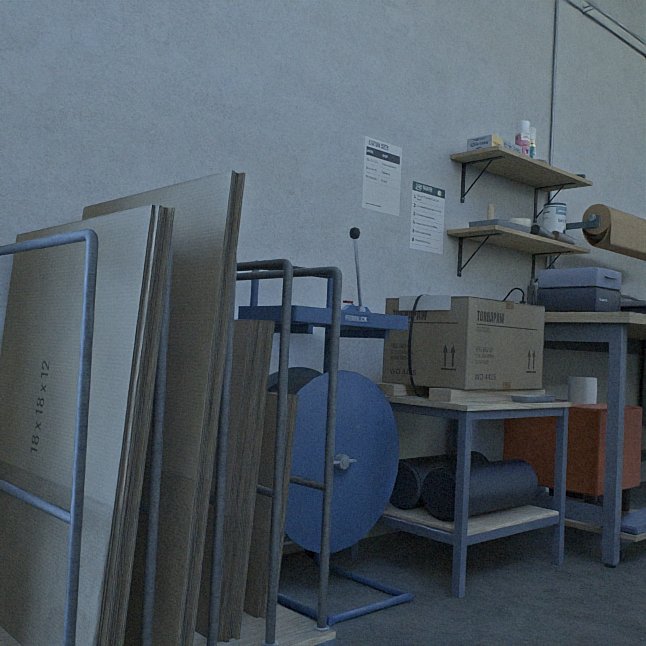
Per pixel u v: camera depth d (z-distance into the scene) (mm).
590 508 2652
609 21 4163
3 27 1902
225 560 1637
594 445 2747
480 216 3335
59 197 2007
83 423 1308
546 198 3720
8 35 1911
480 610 2095
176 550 1461
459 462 2216
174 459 1511
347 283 2762
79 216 2046
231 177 1496
